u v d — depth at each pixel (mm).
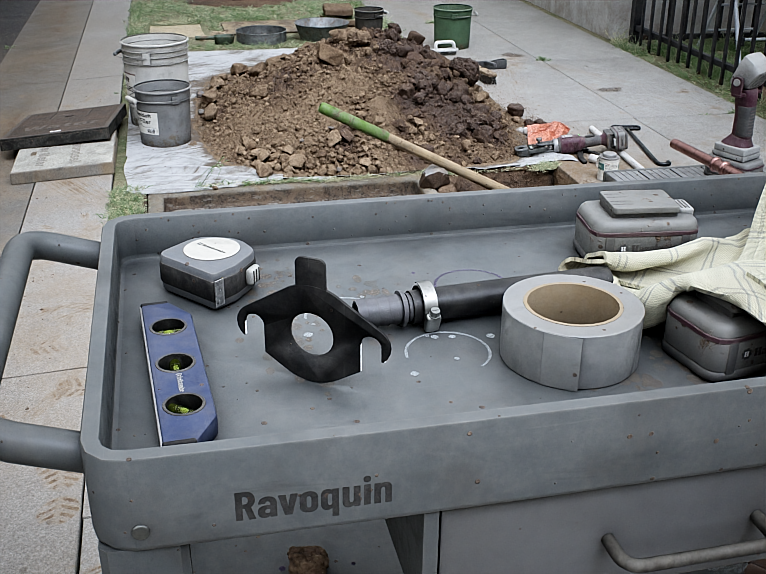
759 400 710
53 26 6520
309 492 656
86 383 701
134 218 994
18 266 858
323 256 1022
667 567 717
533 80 5120
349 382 793
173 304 918
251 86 4593
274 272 985
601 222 979
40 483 1971
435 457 667
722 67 5038
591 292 848
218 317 895
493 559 729
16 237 912
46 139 3879
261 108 4272
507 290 839
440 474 674
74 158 3740
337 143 3871
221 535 656
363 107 4178
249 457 635
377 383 792
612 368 783
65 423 2167
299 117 4165
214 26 6500
